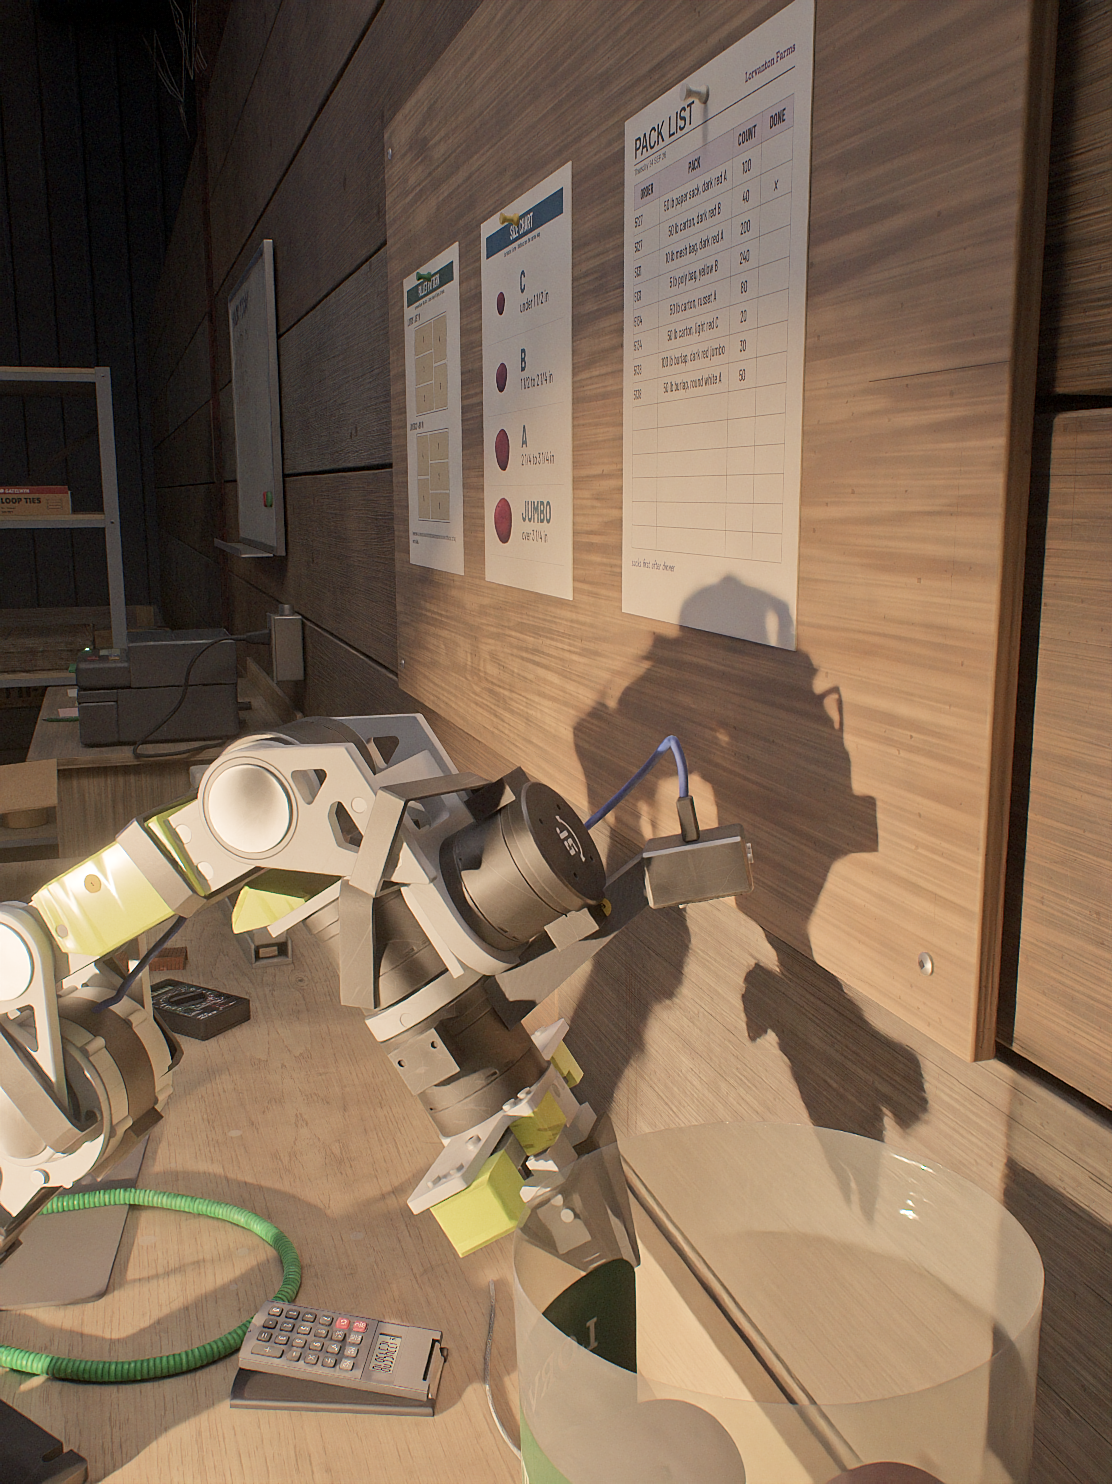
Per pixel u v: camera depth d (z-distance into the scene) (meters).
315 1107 1.214
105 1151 0.606
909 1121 0.573
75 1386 0.836
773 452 0.613
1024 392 0.456
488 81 1.006
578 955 0.546
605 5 0.775
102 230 8.280
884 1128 0.593
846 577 0.561
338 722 0.584
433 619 1.289
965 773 0.491
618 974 0.908
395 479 1.416
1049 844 0.478
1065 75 0.446
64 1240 0.993
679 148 0.689
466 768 1.274
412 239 1.273
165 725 2.322
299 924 1.728
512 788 0.532
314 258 1.954
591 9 0.797
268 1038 1.368
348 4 1.584
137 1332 0.890
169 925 1.727
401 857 0.517
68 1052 0.595
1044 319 0.463
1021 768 0.490
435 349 1.210
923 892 0.521
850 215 0.541
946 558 0.493
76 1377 0.838
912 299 0.504
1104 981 0.455
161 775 2.290
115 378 8.452
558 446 0.901
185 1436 0.792
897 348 0.515
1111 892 0.449
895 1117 0.584
